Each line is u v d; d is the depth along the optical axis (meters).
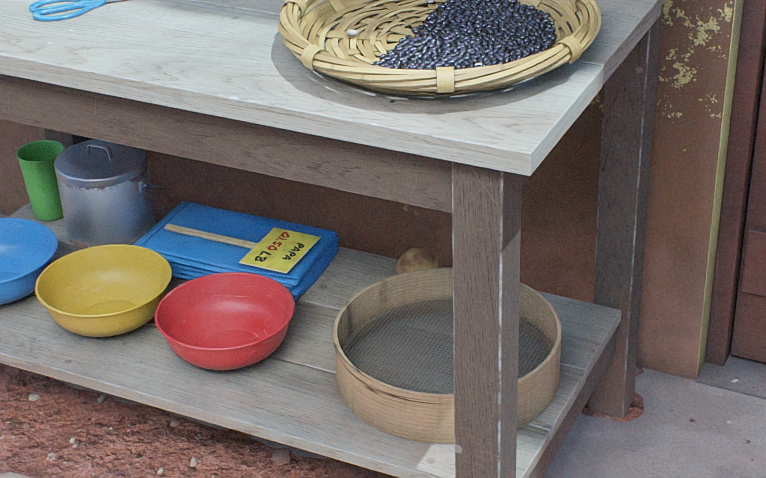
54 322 2.065
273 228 2.185
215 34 1.621
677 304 2.162
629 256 1.993
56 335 2.036
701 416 2.141
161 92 1.515
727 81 1.959
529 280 2.263
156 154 2.490
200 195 2.492
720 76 1.951
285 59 1.554
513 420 1.620
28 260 2.182
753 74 1.984
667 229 2.105
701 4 1.912
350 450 1.793
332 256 2.181
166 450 2.116
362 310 1.978
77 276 2.100
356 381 1.817
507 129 1.391
